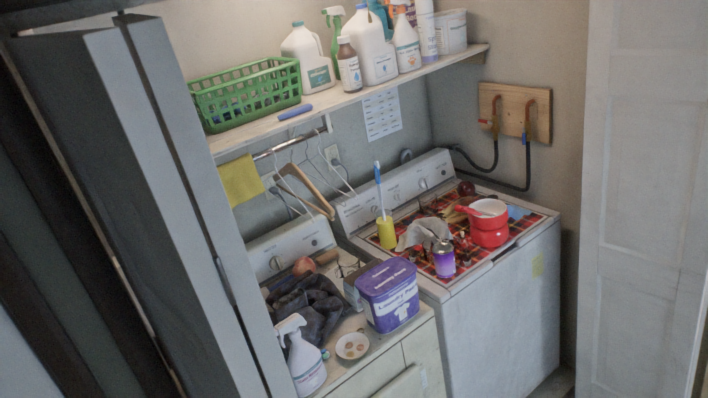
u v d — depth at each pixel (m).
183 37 1.598
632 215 1.495
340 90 1.693
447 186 2.243
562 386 2.208
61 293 0.683
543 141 1.853
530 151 1.949
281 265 1.815
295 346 1.258
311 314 1.494
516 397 2.083
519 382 2.061
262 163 1.901
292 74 1.574
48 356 0.687
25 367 0.694
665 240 1.453
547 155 1.888
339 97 1.612
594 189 1.548
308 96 1.705
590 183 1.549
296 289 1.559
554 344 2.161
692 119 1.259
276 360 0.533
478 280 1.662
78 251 0.667
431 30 1.744
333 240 1.955
